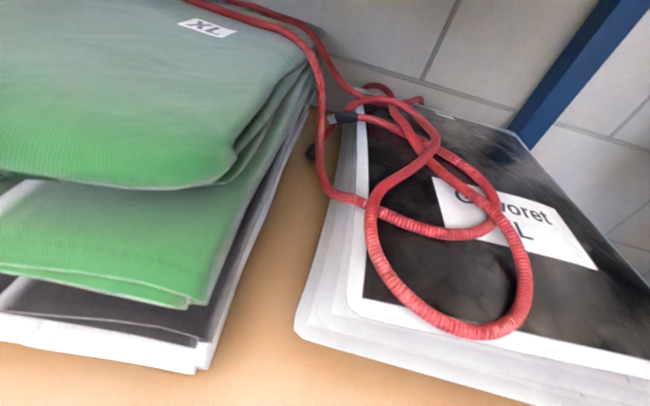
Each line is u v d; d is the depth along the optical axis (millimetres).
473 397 189
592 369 175
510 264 178
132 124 109
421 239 178
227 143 117
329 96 465
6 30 143
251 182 152
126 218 110
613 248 230
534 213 222
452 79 426
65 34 156
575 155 474
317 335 180
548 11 363
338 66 435
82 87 119
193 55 178
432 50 406
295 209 280
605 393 168
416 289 154
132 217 111
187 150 107
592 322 164
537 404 181
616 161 472
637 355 158
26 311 111
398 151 252
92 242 99
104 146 101
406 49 409
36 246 94
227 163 116
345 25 400
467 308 153
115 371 154
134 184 101
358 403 170
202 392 156
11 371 144
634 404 168
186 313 126
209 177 112
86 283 91
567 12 361
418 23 388
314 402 165
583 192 514
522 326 153
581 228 231
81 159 97
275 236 249
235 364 170
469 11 373
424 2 373
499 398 192
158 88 134
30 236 96
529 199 235
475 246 182
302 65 258
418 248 173
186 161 106
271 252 235
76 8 193
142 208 116
